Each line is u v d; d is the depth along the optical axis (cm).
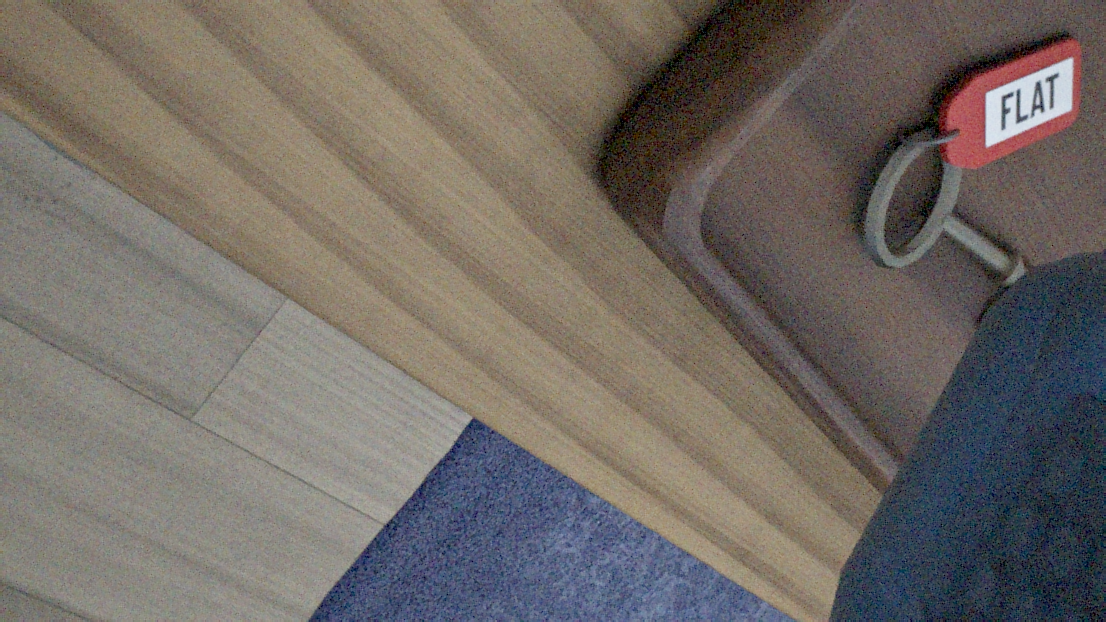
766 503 35.6
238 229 25.0
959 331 35.3
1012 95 31.6
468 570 154.6
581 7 26.5
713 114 26.6
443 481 147.2
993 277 34.1
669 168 26.6
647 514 33.6
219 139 24.1
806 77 29.1
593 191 28.6
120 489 129.0
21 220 113.2
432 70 25.5
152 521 132.3
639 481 32.9
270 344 130.3
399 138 25.8
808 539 37.1
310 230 25.8
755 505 35.4
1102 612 7.9
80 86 22.5
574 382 30.6
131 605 135.3
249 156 24.5
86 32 22.1
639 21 27.3
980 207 33.7
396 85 25.3
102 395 123.9
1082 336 8.7
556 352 30.0
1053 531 8.6
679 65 27.6
